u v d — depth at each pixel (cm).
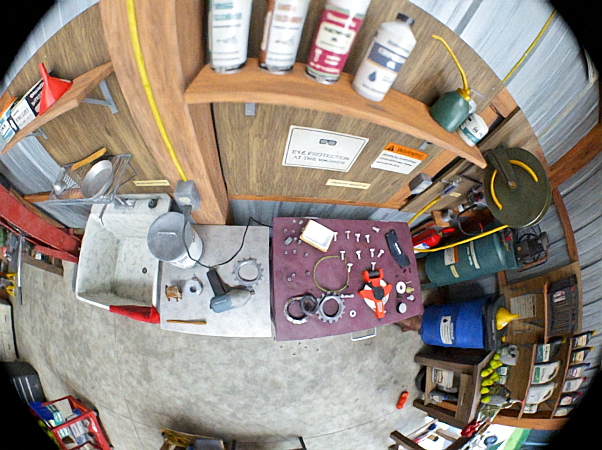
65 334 66.4
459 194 87.4
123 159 44.9
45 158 29.0
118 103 28.4
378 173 71.8
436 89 34.1
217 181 61.1
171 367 104.3
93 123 29.3
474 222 145.4
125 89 18.6
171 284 64.2
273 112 44.3
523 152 36.6
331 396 122.5
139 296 81.8
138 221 76.2
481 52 21.1
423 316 157.5
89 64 13.4
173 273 66.1
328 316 68.7
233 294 63.5
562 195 48.4
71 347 64.2
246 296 65.0
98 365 73.7
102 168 39.7
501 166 44.1
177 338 117.2
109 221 72.1
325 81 28.2
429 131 31.5
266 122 47.2
